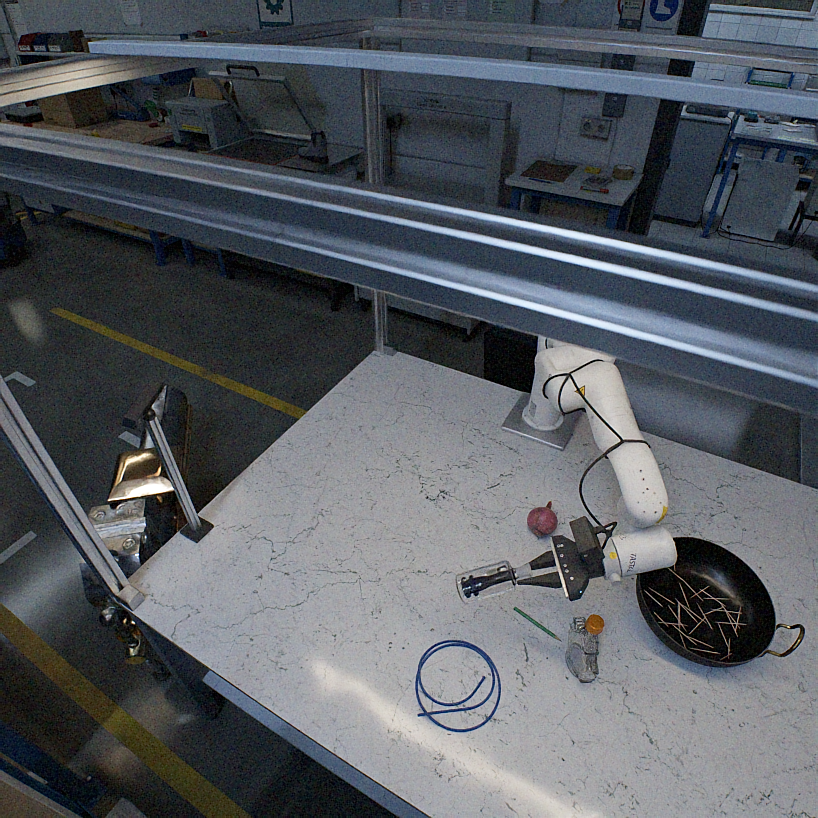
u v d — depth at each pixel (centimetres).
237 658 108.2
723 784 90.0
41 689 172.2
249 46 65.9
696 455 152.9
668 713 99.6
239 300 374.3
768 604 109.1
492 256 22.6
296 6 319.8
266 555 127.4
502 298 23.6
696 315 19.7
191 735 162.8
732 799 88.2
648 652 108.9
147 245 449.3
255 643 110.7
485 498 141.0
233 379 303.9
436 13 281.6
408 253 25.7
